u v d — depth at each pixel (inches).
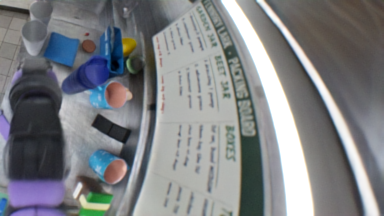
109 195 8.60
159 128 10.41
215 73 5.20
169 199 4.31
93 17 34.97
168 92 10.94
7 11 69.79
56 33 22.93
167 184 5.51
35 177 2.47
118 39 19.56
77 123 17.51
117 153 15.25
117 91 16.54
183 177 4.49
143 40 18.91
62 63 20.88
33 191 2.28
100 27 24.13
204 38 6.81
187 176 4.20
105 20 29.78
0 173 14.32
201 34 7.21
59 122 4.27
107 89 18.80
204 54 6.71
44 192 2.25
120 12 25.29
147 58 17.09
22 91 5.52
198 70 7.24
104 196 8.58
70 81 14.77
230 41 3.93
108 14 28.58
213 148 3.35
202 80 6.54
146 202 6.18
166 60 12.47
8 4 65.26
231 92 3.39
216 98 4.61
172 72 11.03
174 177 5.30
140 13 20.59
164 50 13.13
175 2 11.48
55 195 2.19
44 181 2.51
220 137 3.18
